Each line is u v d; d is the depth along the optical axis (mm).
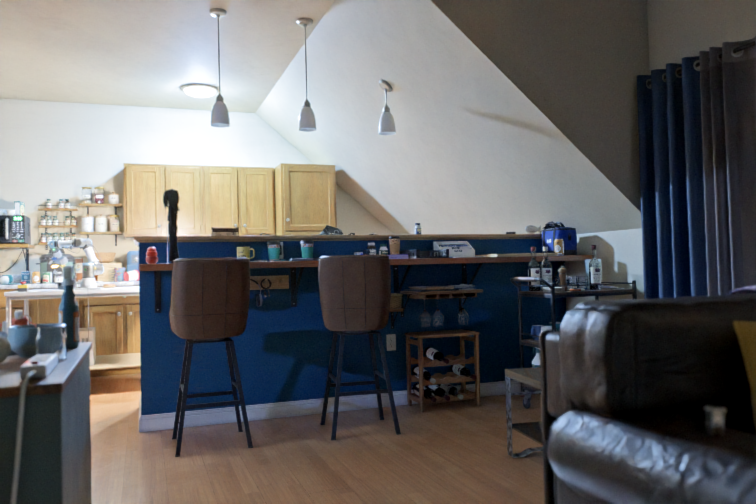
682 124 3871
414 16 3959
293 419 4260
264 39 5077
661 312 1320
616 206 4320
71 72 5775
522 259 4555
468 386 4807
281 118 7022
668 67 3862
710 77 3588
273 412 4305
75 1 4285
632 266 4437
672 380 1276
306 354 4410
